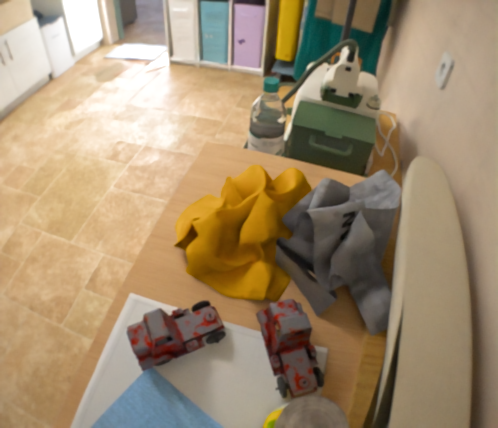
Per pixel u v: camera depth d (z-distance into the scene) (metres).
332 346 0.428
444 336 0.324
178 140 2.061
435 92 0.738
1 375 1.060
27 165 1.856
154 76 2.626
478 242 0.424
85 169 1.852
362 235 0.426
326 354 0.419
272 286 0.480
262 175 0.532
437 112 0.705
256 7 2.209
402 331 0.328
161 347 0.362
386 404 0.278
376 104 0.773
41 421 0.980
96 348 0.400
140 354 0.359
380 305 0.426
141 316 0.434
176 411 0.358
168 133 2.104
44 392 1.055
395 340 0.321
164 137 2.075
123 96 2.400
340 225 0.438
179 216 0.554
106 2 2.775
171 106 2.318
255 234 0.480
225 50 2.581
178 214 0.556
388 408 0.275
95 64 2.801
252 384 0.389
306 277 0.441
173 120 2.202
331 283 0.425
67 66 2.709
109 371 0.380
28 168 1.838
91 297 1.346
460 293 0.360
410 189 0.470
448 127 0.623
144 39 3.220
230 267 0.472
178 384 0.381
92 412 0.343
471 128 0.512
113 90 2.462
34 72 2.319
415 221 0.430
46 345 1.180
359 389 0.378
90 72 2.688
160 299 0.456
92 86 2.510
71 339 1.214
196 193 0.589
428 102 0.785
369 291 0.451
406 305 0.348
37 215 1.607
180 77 2.622
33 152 1.939
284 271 0.498
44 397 1.043
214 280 0.481
